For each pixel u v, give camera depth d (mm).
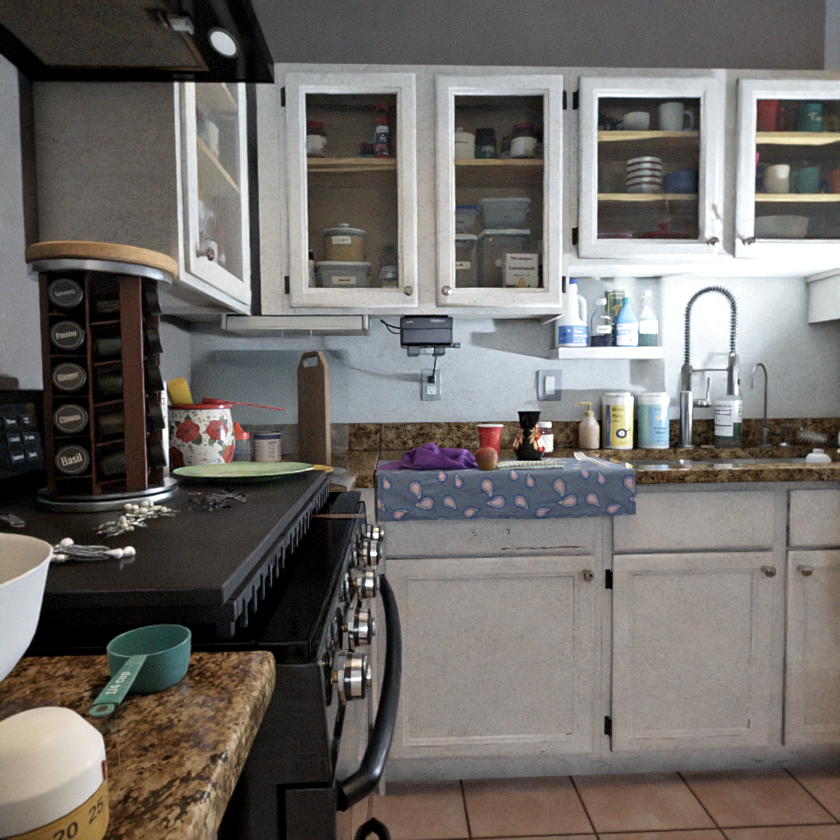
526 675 1599
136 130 1212
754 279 2179
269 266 1804
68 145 1208
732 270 1924
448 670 1589
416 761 1610
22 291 1158
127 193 1218
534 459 1733
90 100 1205
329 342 2125
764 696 1622
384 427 2128
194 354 2108
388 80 1772
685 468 1572
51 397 833
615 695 1605
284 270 1806
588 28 2107
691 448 2086
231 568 559
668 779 1687
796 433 2193
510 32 2096
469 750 1594
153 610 514
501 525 1566
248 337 2113
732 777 1693
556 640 1597
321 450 1613
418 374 2145
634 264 1851
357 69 1785
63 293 812
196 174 1284
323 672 537
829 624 1627
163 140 1215
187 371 2071
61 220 1215
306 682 508
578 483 1536
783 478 1566
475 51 2094
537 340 2157
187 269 1256
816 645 1629
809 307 2183
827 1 2287
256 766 510
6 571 461
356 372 2135
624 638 1597
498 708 1600
